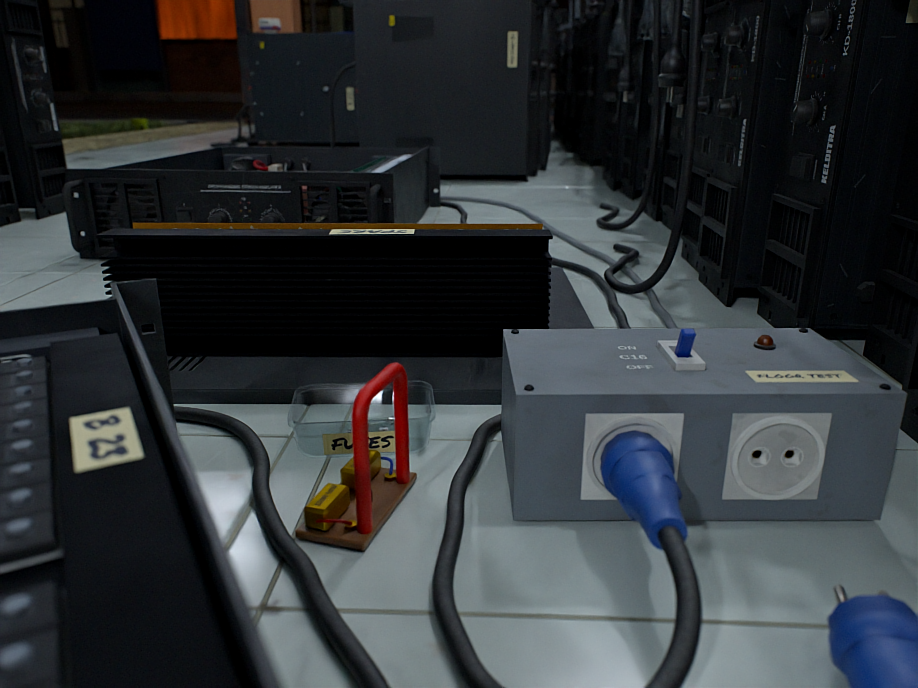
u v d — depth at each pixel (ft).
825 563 1.420
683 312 2.990
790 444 1.478
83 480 0.887
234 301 2.301
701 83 3.640
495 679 1.101
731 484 1.507
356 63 6.775
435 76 6.788
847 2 2.275
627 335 1.781
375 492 1.621
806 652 1.198
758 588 1.348
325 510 1.463
